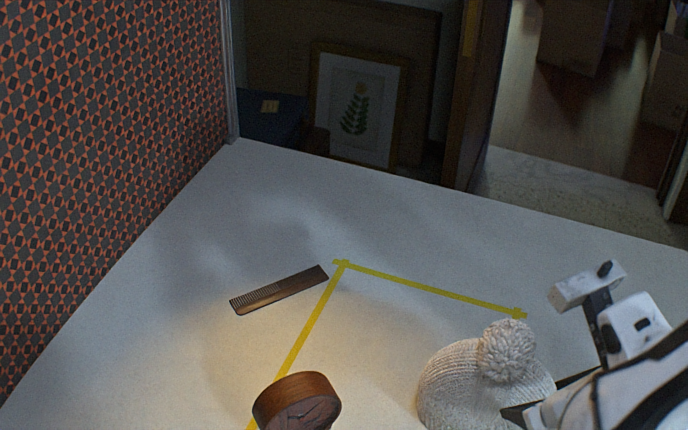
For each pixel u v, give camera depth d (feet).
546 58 11.216
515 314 3.308
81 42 2.707
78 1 2.588
